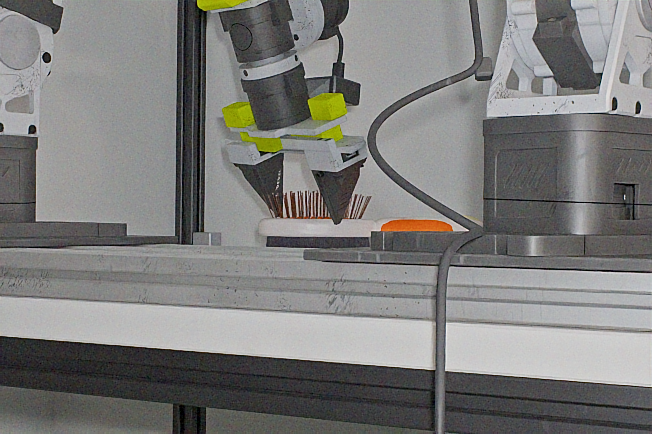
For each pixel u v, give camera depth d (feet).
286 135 4.231
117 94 5.733
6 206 3.290
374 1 5.661
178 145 6.070
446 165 5.484
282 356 2.467
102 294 2.738
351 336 2.389
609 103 2.375
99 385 2.733
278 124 4.176
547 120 2.414
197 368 2.605
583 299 2.225
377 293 2.427
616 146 2.405
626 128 2.418
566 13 2.465
